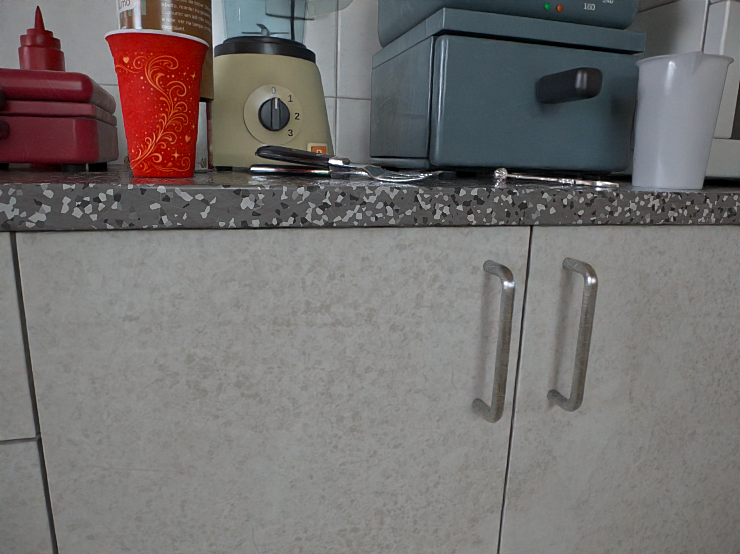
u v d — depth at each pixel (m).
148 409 0.383
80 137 0.478
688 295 0.517
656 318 0.511
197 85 0.423
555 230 0.453
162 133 0.407
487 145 0.579
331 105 0.890
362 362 0.426
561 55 0.579
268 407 0.410
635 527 0.572
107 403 0.373
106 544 0.396
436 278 0.429
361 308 0.415
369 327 0.421
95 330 0.359
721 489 0.604
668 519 0.586
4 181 0.330
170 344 0.377
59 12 0.744
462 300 0.441
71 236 0.342
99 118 0.512
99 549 0.395
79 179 0.370
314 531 0.449
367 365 0.428
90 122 0.483
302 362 0.410
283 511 0.435
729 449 0.591
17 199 0.316
